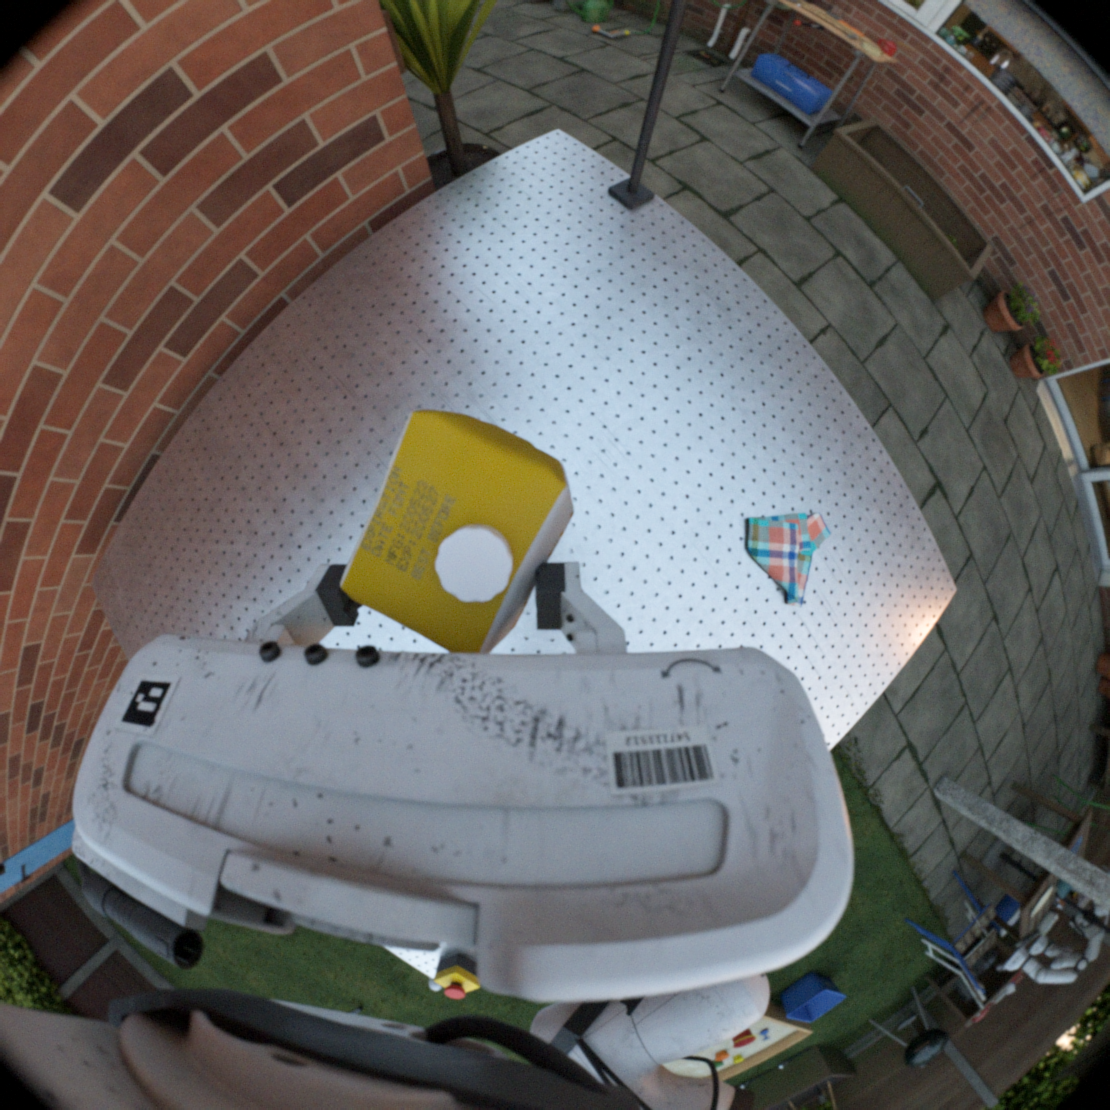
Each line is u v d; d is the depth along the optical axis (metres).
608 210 0.546
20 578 0.427
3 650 0.427
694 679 0.090
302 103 0.299
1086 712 1.529
